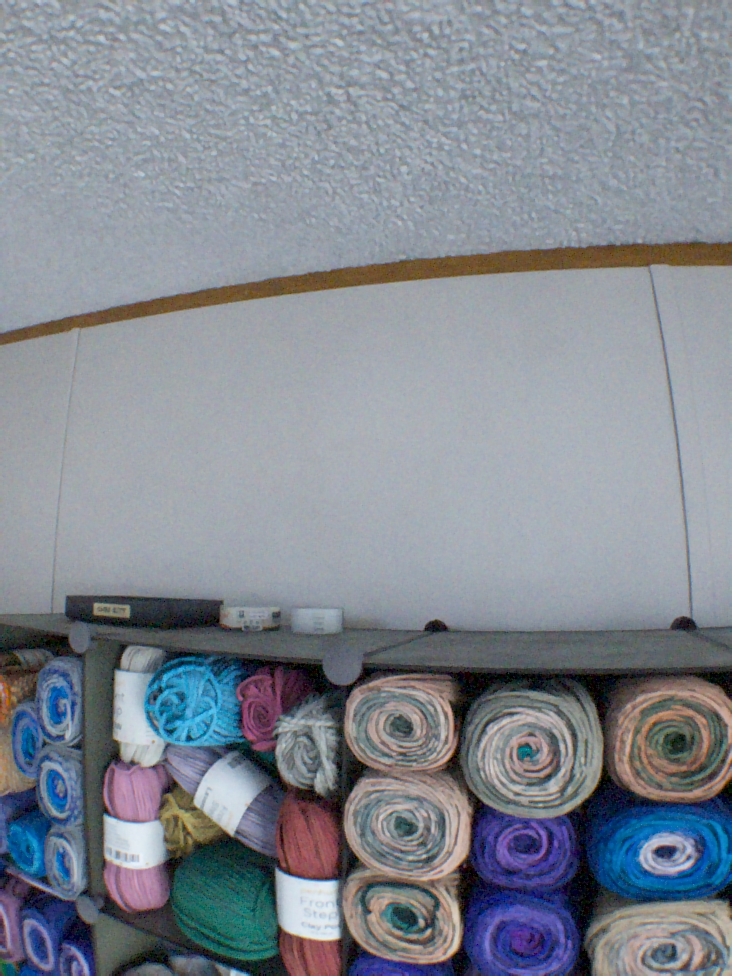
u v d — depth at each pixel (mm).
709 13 354
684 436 667
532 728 348
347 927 376
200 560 940
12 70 486
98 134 605
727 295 671
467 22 423
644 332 712
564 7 388
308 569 855
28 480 1178
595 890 387
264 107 557
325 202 732
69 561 1076
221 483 949
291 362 934
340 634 644
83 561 1058
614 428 710
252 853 472
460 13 413
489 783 347
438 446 805
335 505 855
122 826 489
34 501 1156
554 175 620
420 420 823
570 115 518
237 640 558
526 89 493
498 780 346
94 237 856
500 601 733
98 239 867
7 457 1230
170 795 507
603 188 623
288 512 886
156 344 1077
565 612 696
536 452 747
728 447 646
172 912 486
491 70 473
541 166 608
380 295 888
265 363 956
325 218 774
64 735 516
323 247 858
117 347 1125
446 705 375
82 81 511
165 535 980
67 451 1135
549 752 341
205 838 498
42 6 405
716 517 639
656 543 665
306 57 484
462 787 372
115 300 1113
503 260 804
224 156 649
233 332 998
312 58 482
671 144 522
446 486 790
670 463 673
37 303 1138
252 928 401
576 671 349
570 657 413
